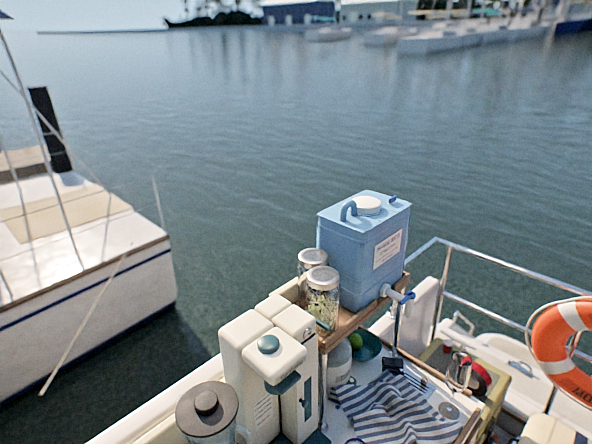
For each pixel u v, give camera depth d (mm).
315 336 889
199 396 775
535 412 1906
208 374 1014
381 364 1265
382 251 1000
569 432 1596
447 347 1881
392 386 1125
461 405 1123
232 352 826
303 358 787
